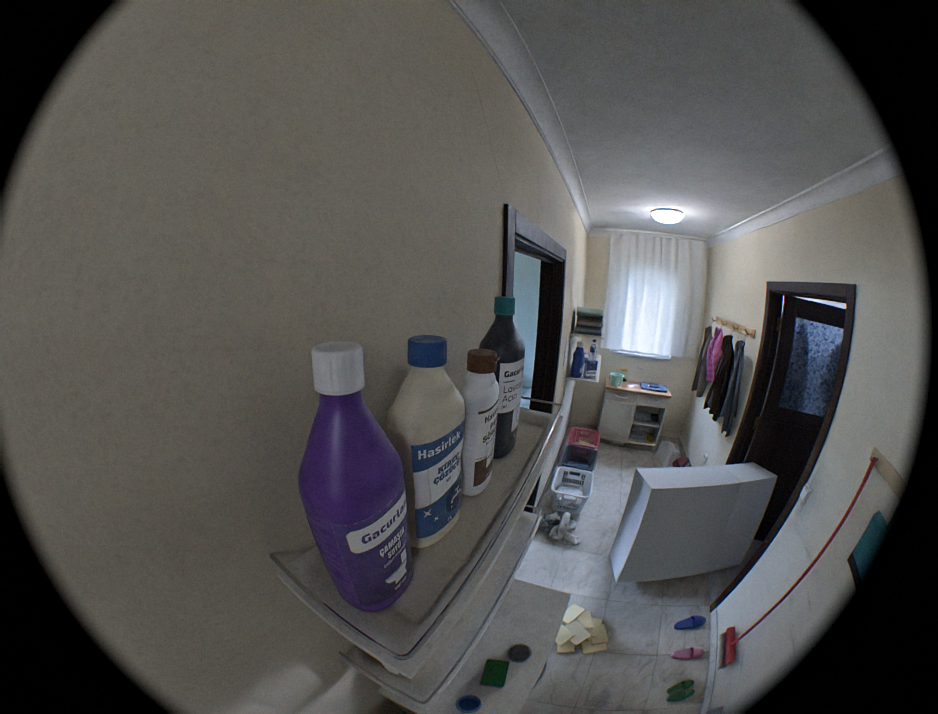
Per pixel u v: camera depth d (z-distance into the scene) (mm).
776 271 1142
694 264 2615
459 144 466
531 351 3856
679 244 2693
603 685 574
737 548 1002
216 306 179
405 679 253
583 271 2945
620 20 342
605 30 398
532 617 628
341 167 266
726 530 1072
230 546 175
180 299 151
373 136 294
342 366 174
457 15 378
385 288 359
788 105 258
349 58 226
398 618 192
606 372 3401
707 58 326
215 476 176
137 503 102
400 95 314
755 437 1327
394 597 207
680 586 1095
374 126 291
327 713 191
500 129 623
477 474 386
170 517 127
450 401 293
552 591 728
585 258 3116
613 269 3137
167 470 135
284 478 243
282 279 233
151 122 88
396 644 161
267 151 189
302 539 257
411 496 277
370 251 327
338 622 174
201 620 110
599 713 382
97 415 85
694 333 2730
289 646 198
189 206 143
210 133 138
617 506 2126
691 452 2425
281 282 232
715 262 2368
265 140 184
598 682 607
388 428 270
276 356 235
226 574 161
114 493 84
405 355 411
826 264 582
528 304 3782
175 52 71
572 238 1921
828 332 841
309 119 215
